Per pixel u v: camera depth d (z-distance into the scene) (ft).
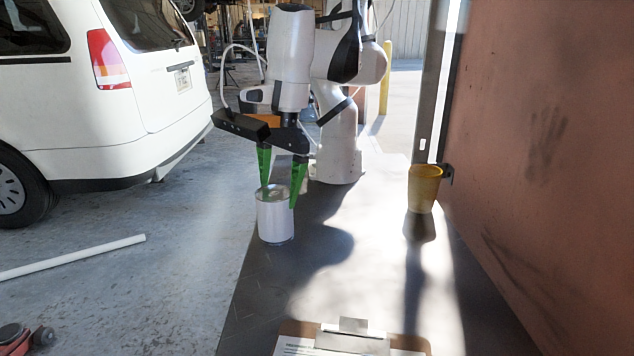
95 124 6.862
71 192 7.610
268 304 1.899
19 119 6.771
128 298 5.921
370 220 2.708
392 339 1.668
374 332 1.691
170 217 8.428
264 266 2.200
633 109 1.632
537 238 2.350
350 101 3.128
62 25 6.331
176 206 8.942
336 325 1.732
